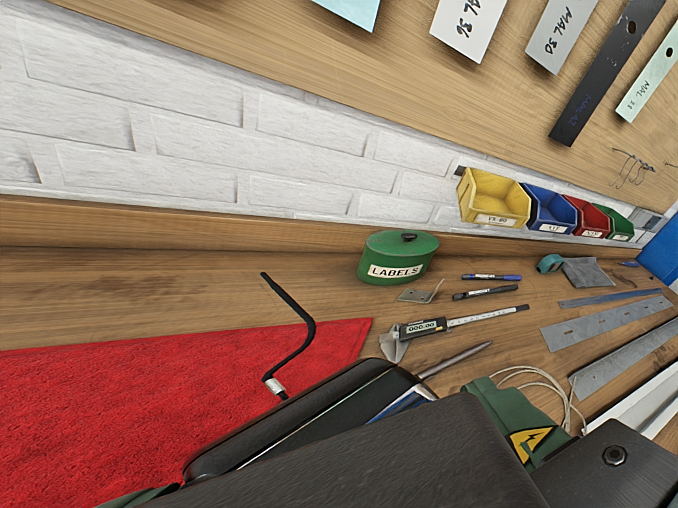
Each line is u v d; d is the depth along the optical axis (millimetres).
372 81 281
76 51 194
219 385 199
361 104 290
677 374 461
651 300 733
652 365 456
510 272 548
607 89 419
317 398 69
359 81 276
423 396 75
